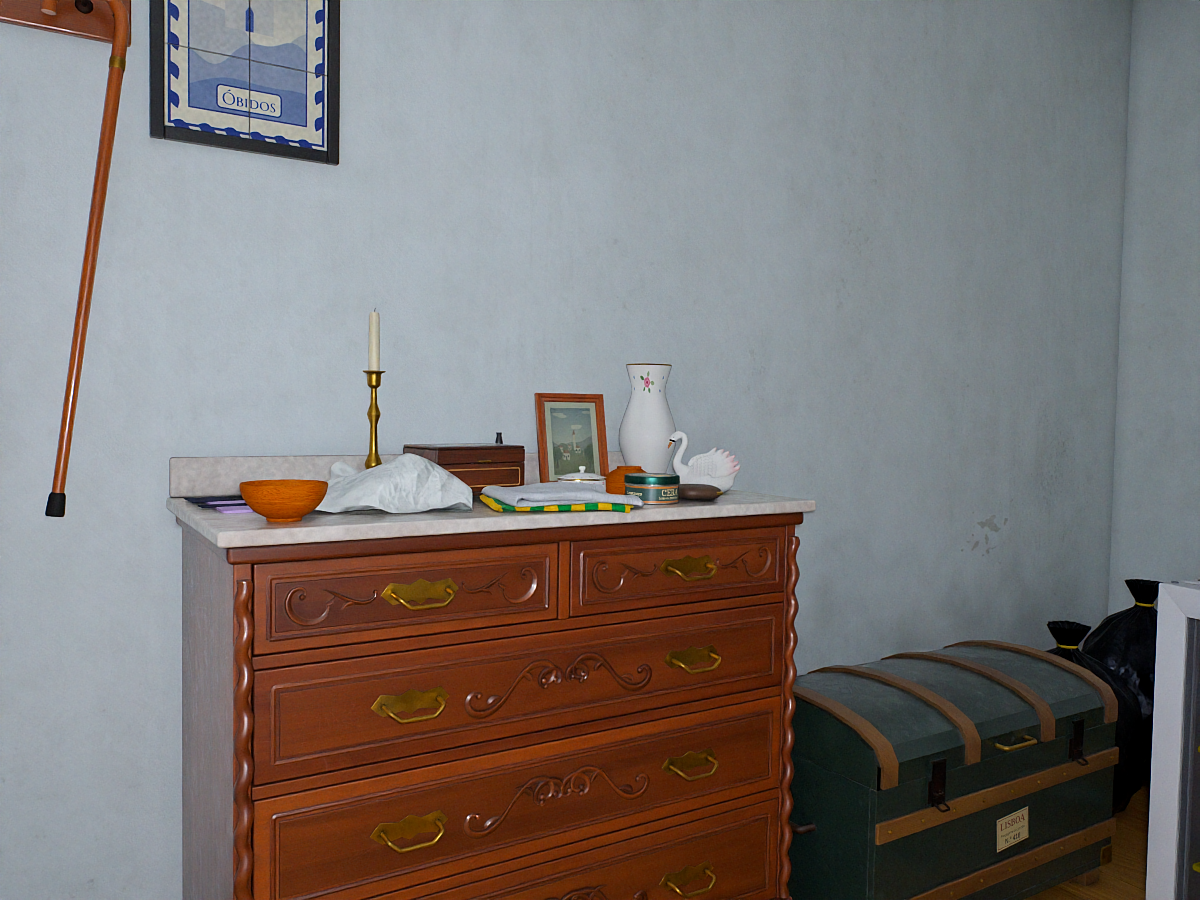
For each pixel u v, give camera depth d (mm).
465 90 1909
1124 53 3171
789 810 1785
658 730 1633
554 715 1519
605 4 2077
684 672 1654
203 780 1461
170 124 1609
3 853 1538
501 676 1461
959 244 2757
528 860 1505
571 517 1485
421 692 1389
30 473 1534
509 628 1468
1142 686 2732
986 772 1943
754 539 1727
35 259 1525
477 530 1400
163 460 1640
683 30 2193
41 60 1517
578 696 1539
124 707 1624
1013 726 1993
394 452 1863
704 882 1701
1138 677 2746
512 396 1997
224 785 1310
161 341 1630
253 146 1678
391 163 1834
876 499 2616
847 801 1827
